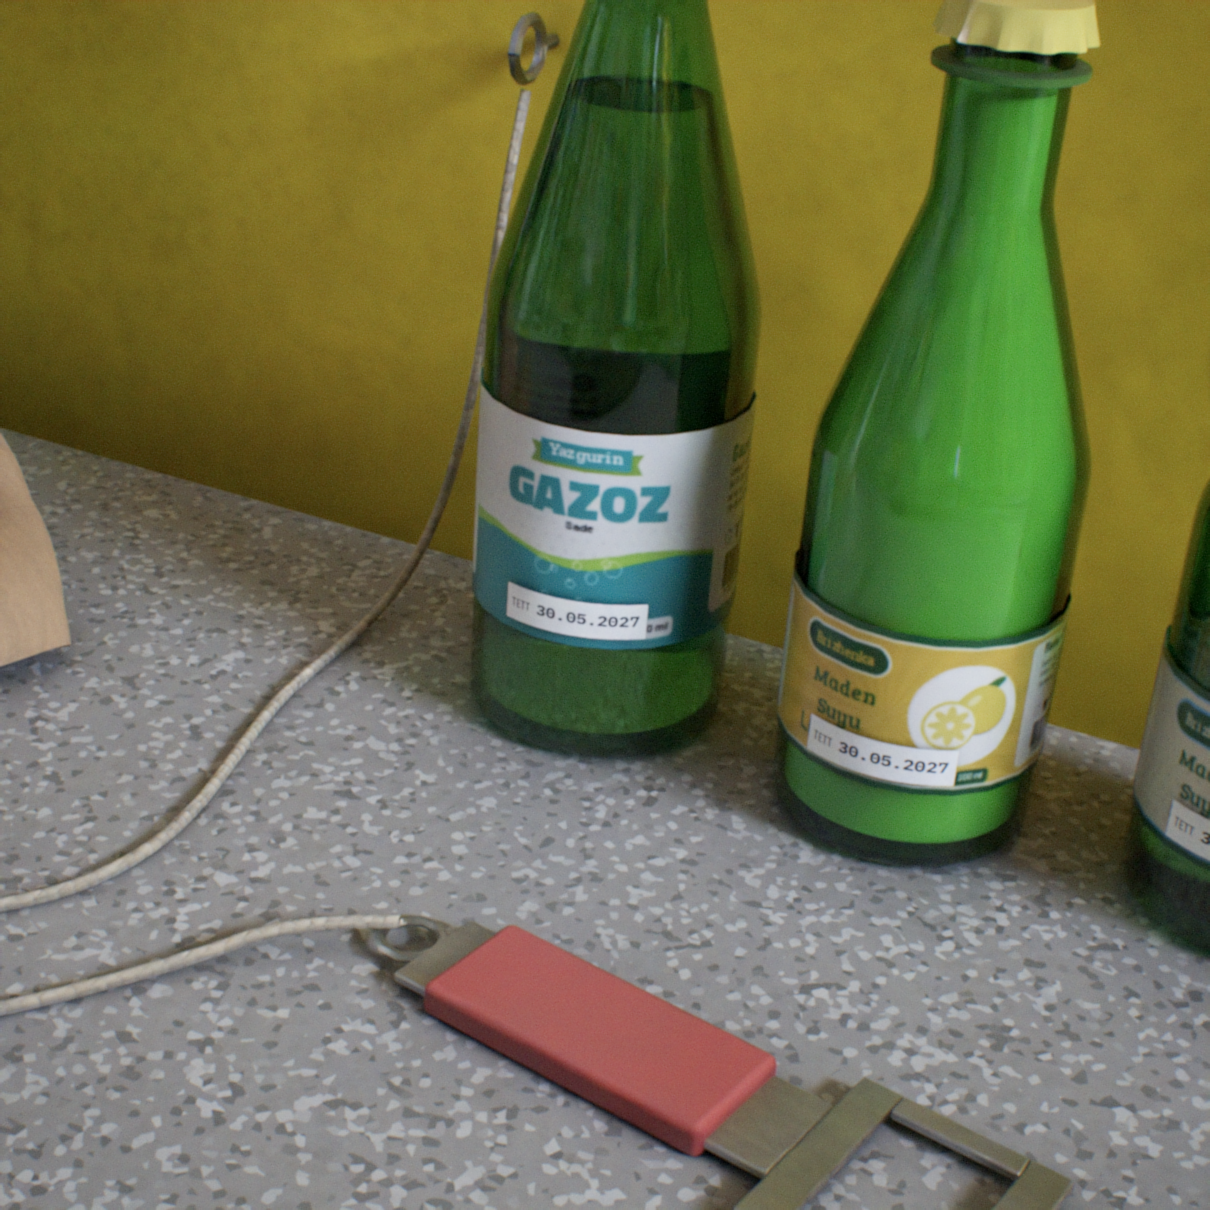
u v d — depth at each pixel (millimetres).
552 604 436
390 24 515
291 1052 362
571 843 426
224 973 380
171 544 537
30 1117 343
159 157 563
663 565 433
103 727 454
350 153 535
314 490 583
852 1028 378
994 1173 346
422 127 522
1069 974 397
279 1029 367
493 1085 358
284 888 405
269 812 429
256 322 569
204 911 397
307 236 551
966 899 417
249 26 534
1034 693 412
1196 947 407
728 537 444
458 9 505
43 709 459
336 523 555
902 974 393
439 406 553
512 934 385
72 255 589
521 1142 345
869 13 460
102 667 478
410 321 546
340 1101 351
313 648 492
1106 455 475
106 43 556
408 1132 346
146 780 436
